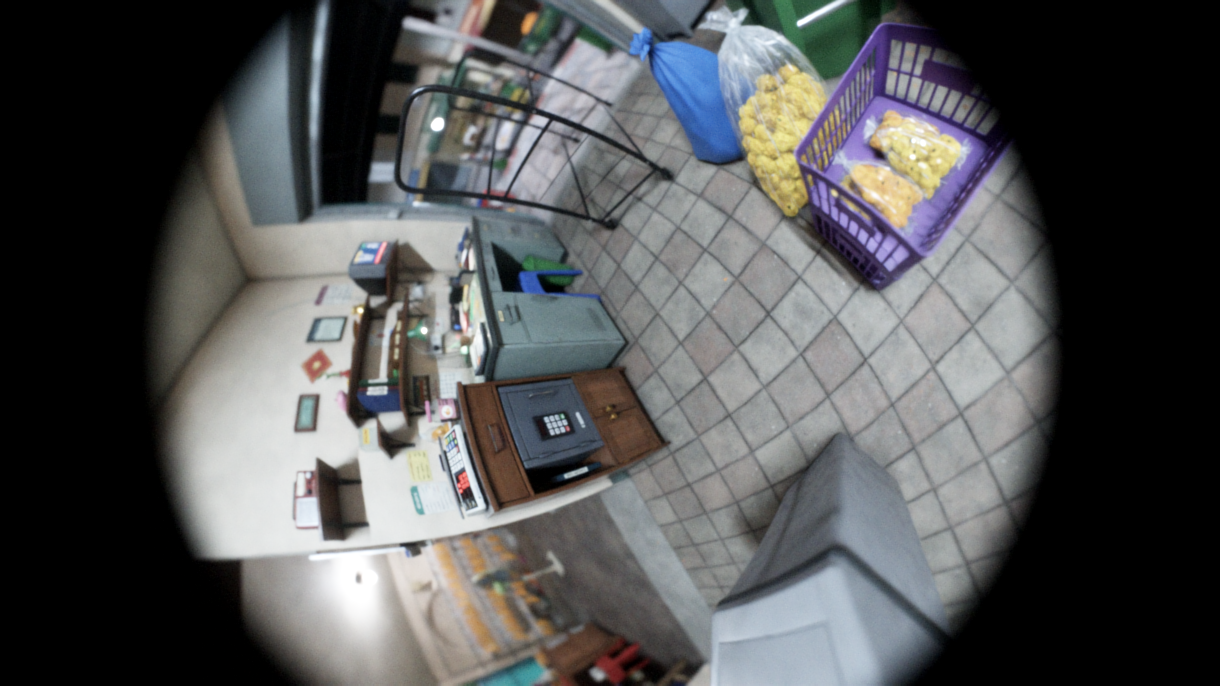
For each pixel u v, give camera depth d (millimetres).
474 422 798
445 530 725
